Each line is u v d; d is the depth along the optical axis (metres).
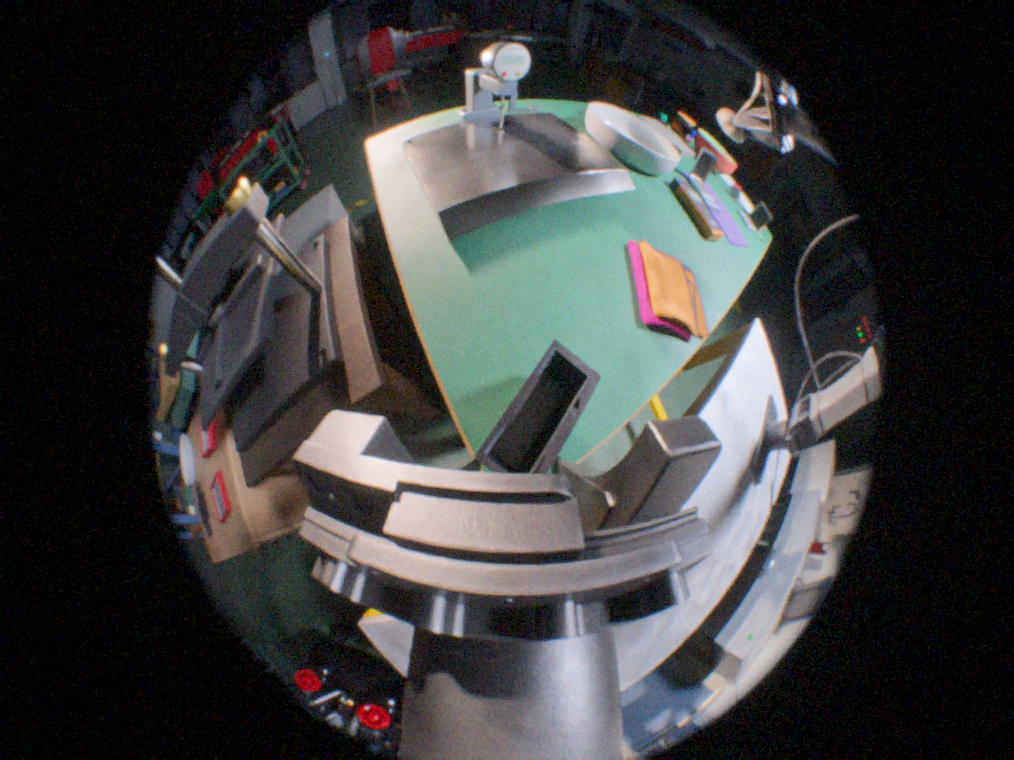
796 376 1.176
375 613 0.174
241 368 0.163
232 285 0.179
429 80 2.236
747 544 0.216
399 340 0.811
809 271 2.010
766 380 0.310
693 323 0.233
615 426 0.207
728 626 0.251
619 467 0.055
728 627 0.246
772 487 0.244
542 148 0.287
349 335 0.358
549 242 0.251
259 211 0.124
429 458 0.925
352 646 0.525
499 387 0.205
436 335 0.210
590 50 2.976
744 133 0.108
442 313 0.216
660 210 0.307
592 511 0.069
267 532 0.300
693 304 0.243
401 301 1.082
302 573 0.619
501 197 0.249
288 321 0.309
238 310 0.176
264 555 0.547
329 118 1.887
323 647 0.318
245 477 0.237
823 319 1.074
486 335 0.215
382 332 0.811
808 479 0.398
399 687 0.323
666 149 0.335
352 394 0.335
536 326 0.223
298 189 1.289
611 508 0.057
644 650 0.164
